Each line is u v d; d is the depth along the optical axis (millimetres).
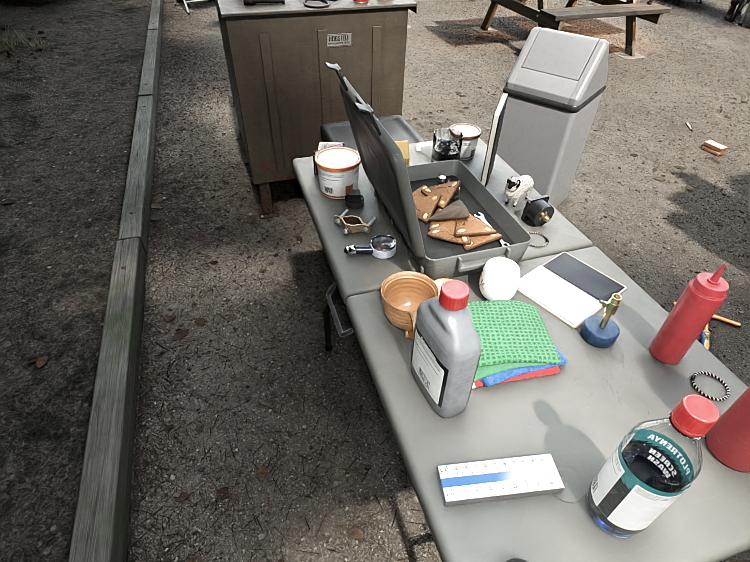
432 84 3928
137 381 1659
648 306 925
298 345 1803
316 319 1907
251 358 1753
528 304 894
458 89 3852
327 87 2096
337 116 2203
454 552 590
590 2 6351
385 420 1569
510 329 833
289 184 2690
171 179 2700
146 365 1721
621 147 3111
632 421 733
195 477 1414
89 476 1298
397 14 1991
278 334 1843
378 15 1970
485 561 583
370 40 2026
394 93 2214
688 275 2149
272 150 2214
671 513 630
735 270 2182
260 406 1601
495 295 891
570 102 2005
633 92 3866
